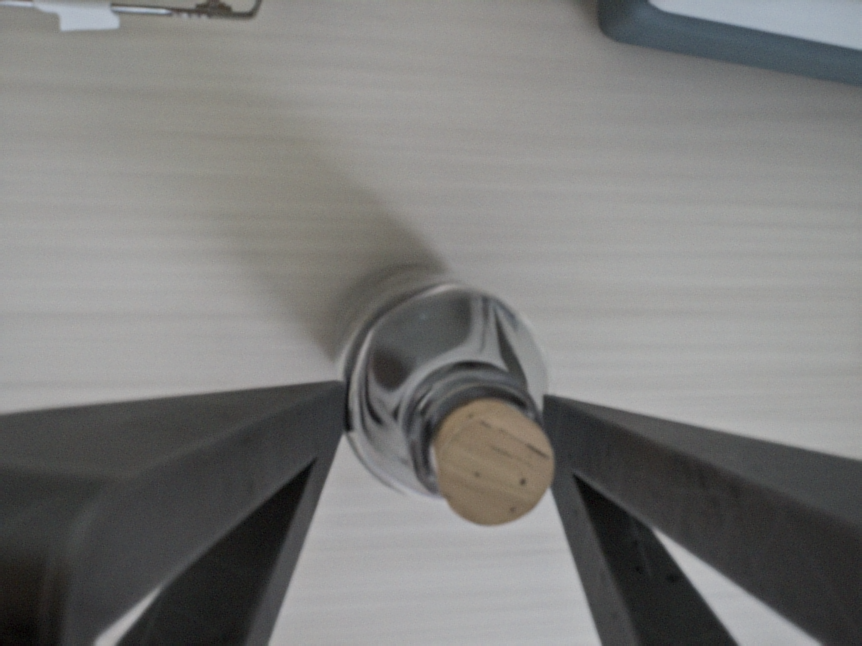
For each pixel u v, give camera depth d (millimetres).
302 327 180
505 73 179
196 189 171
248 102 170
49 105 164
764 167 193
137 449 51
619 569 86
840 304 202
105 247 170
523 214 185
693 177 190
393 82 175
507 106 180
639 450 78
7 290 168
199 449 54
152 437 55
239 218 174
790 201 196
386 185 178
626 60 183
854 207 199
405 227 180
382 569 193
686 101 187
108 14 145
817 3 138
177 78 167
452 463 85
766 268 197
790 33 150
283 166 174
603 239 189
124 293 172
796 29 147
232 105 170
